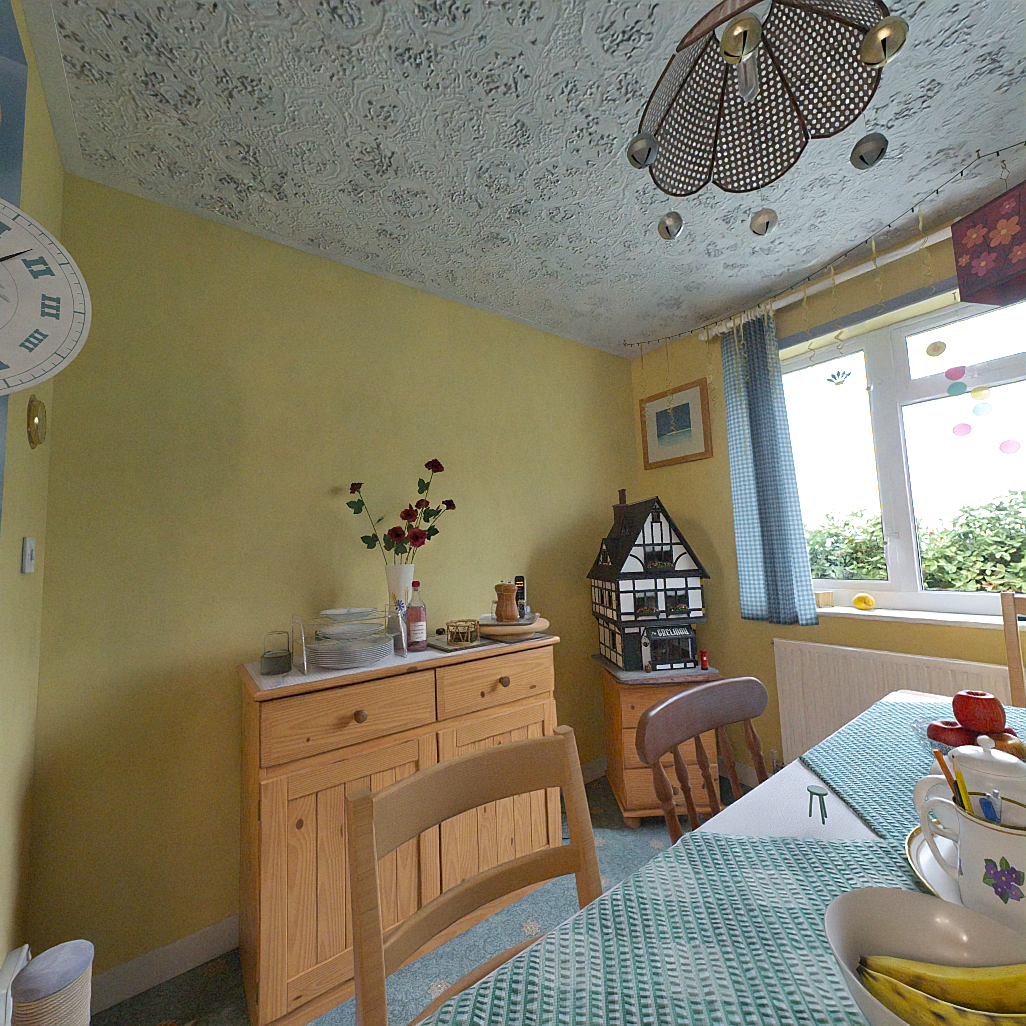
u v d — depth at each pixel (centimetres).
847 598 214.2
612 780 225.9
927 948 47.1
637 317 244.0
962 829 55.2
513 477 232.6
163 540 146.4
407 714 142.8
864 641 196.3
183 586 148.4
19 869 114.5
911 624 184.1
